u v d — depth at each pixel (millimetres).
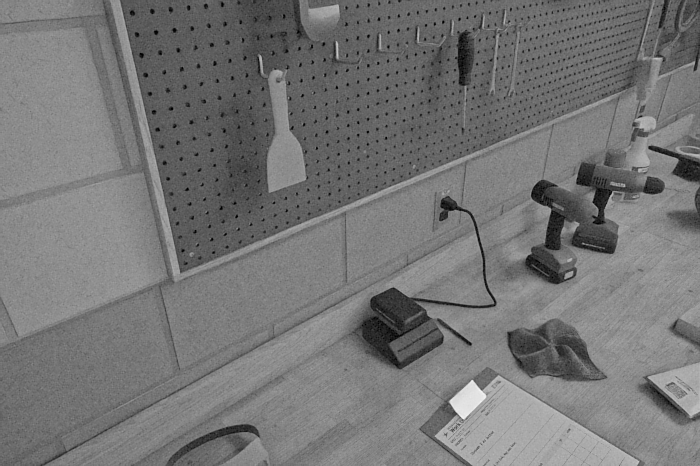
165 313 911
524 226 1633
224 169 848
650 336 1222
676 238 1590
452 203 1310
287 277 1071
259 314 1058
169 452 968
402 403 1057
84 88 693
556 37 1355
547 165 1646
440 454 957
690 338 1213
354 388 1092
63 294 778
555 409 1038
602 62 1571
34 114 668
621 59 1646
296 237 1045
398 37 992
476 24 1127
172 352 952
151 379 941
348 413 1037
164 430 966
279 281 1060
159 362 938
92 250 781
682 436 990
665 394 1045
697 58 1892
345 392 1083
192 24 729
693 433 996
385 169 1108
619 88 1717
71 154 713
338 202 1057
